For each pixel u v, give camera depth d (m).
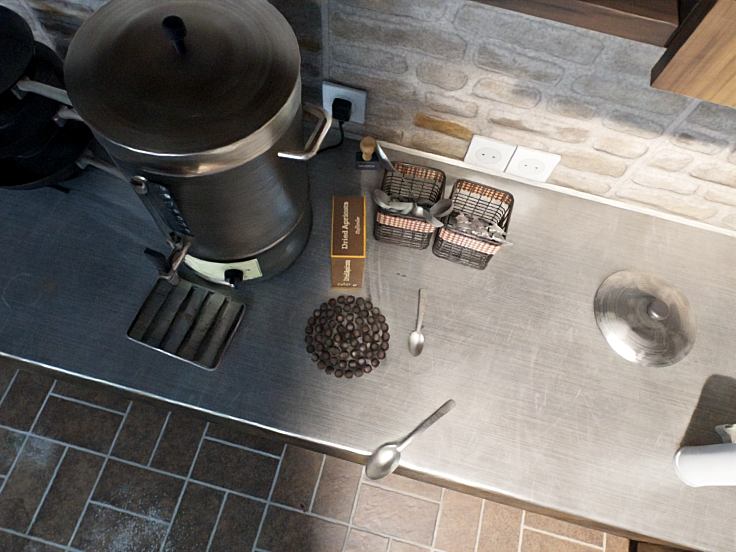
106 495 1.594
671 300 0.953
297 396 0.868
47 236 0.948
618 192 1.034
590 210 1.048
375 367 0.888
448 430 0.864
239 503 1.611
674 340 0.925
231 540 1.570
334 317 0.925
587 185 1.036
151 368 0.870
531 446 0.863
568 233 1.024
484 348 0.922
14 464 1.610
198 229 0.728
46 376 1.600
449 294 0.957
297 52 0.622
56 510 1.570
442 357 0.911
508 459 0.852
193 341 0.879
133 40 0.599
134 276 0.930
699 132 0.848
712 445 0.807
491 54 0.808
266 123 0.580
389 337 0.905
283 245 0.865
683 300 0.964
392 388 0.884
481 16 0.753
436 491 1.662
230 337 0.886
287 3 0.823
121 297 0.913
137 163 0.591
